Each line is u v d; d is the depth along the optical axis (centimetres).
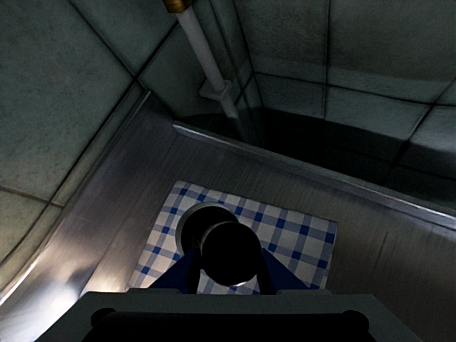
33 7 24.0
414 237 27.8
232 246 11.8
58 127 28.7
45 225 31.3
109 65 31.3
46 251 31.1
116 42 31.0
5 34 23.1
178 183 39.3
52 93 26.9
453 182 62.9
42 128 27.3
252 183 36.6
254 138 77.5
